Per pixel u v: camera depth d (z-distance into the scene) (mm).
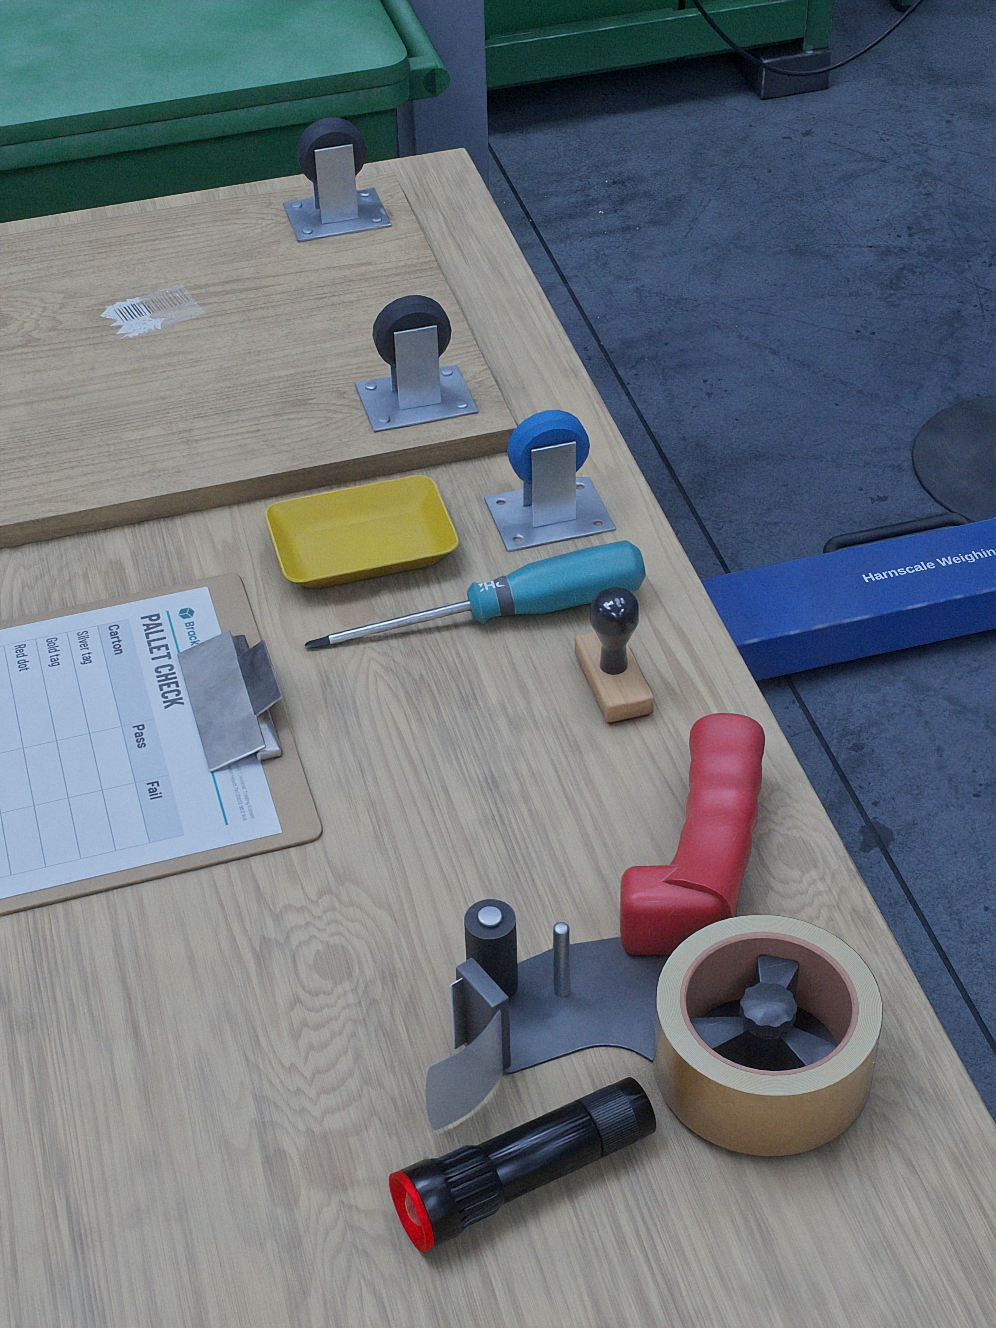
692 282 3020
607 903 1067
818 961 976
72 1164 961
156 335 1420
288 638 1220
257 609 1239
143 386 1377
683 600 1237
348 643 1216
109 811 1118
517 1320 898
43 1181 954
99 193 1654
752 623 2355
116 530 1297
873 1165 950
